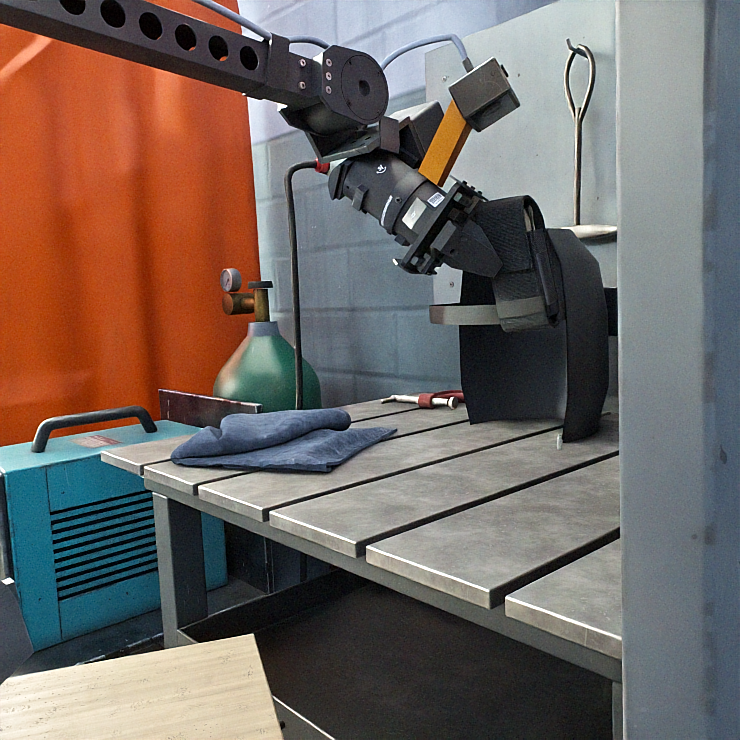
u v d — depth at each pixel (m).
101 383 1.642
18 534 1.126
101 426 1.648
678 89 0.203
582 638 0.438
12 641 0.434
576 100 1.140
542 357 1.102
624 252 0.220
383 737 0.817
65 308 1.558
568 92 1.119
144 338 1.667
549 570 0.537
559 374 1.096
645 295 0.217
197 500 0.924
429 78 1.364
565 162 1.166
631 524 0.228
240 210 1.846
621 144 0.217
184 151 1.711
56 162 1.537
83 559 1.196
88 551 1.206
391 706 0.876
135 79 1.656
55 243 1.535
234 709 0.586
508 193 1.256
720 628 0.217
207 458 0.893
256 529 0.821
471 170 1.312
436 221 0.614
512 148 1.240
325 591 1.173
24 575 1.135
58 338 1.542
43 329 1.521
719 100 0.199
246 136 1.841
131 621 1.248
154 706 0.596
